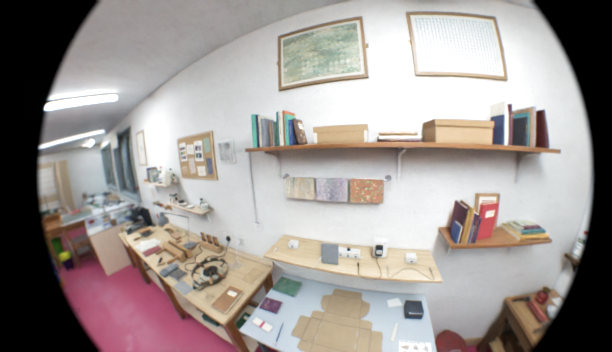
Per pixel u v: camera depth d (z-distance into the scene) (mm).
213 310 882
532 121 471
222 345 1180
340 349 716
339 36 891
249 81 1173
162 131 1756
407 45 782
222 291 1067
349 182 1066
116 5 335
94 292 1194
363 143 784
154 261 1268
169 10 569
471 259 859
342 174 1072
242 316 1366
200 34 928
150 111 1836
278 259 1008
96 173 4022
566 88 410
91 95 979
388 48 823
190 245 1614
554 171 552
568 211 514
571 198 496
